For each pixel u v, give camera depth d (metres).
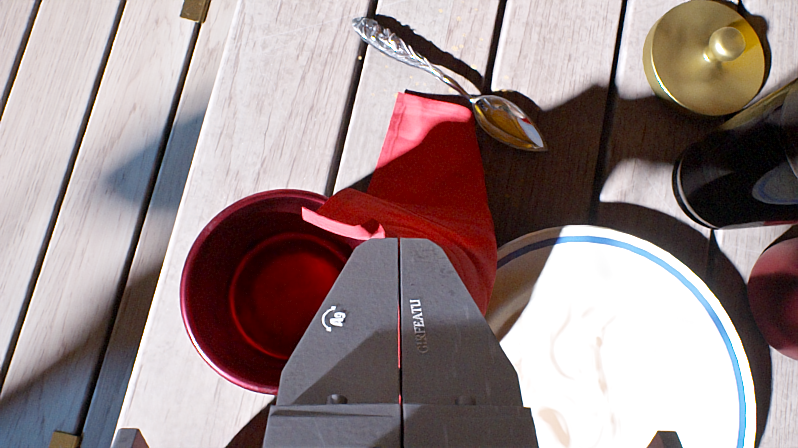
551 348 0.336
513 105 0.352
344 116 0.347
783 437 0.353
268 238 0.325
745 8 0.397
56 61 0.622
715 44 0.352
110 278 0.597
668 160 0.370
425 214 0.315
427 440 0.143
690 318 0.338
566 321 0.340
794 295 0.322
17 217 0.594
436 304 0.185
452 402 0.159
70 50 0.625
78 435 0.572
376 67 0.353
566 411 0.332
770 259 0.350
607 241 0.335
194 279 0.246
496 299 0.325
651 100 0.375
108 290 0.595
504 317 0.332
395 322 0.179
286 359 0.317
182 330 0.315
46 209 0.598
